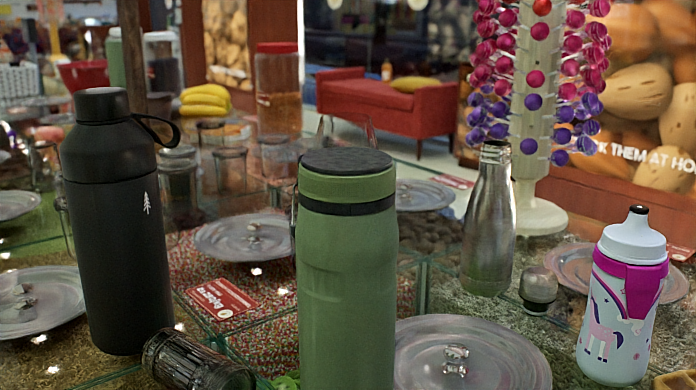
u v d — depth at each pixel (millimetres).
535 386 526
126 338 565
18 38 4371
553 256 801
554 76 844
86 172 507
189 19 8233
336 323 394
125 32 1179
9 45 4307
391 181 382
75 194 518
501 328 623
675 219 2084
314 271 389
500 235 661
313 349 411
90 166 505
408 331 622
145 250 551
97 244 530
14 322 647
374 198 372
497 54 845
